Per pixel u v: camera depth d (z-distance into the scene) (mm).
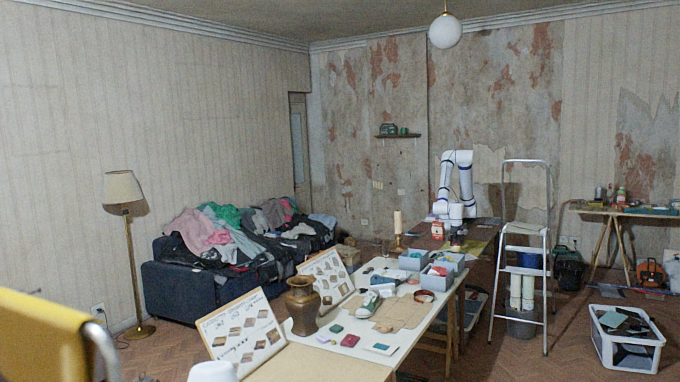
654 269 4408
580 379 3061
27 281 3413
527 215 5470
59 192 3594
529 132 5303
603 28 4768
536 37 5100
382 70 6048
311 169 7002
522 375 3138
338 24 5253
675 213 4224
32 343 878
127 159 4112
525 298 3619
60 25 3552
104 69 3885
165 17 4330
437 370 3248
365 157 6456
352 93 6391
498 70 5362
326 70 6542
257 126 5696
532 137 5296
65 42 3590
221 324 2011
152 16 4233
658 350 3034
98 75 3840
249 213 5128
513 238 5599
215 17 4611
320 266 2740
